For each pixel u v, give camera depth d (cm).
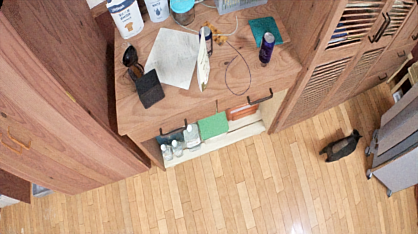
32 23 39.5
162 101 88.6
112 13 85.8
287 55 92.8
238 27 98.7
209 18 100.7
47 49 48.4
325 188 152.0
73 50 67.4
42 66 45.9
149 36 99.5
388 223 134.1
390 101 170.9
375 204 142.1
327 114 170.3
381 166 127.6
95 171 126.3
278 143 165.3
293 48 94.0
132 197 157.8
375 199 143.5
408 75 137.1
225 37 96.2
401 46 104.0
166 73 92.2
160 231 149.8
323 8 63.4
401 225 130.1
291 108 124.9
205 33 83.3
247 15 100.6
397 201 138.7
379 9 62.0
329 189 151.5
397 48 103.2
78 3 73.5
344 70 103.4
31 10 38.4
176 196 157.2
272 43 81.1
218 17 100.7
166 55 95.1
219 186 158.1
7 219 147.5
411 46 108.9
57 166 100.2
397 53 109.0
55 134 75.4
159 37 98.7
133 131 89.2
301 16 80.2
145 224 151.5
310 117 160.1
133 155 125.5
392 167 116.7
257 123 165.4
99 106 87.5
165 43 97.3
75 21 70.2
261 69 91.0
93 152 103.2
